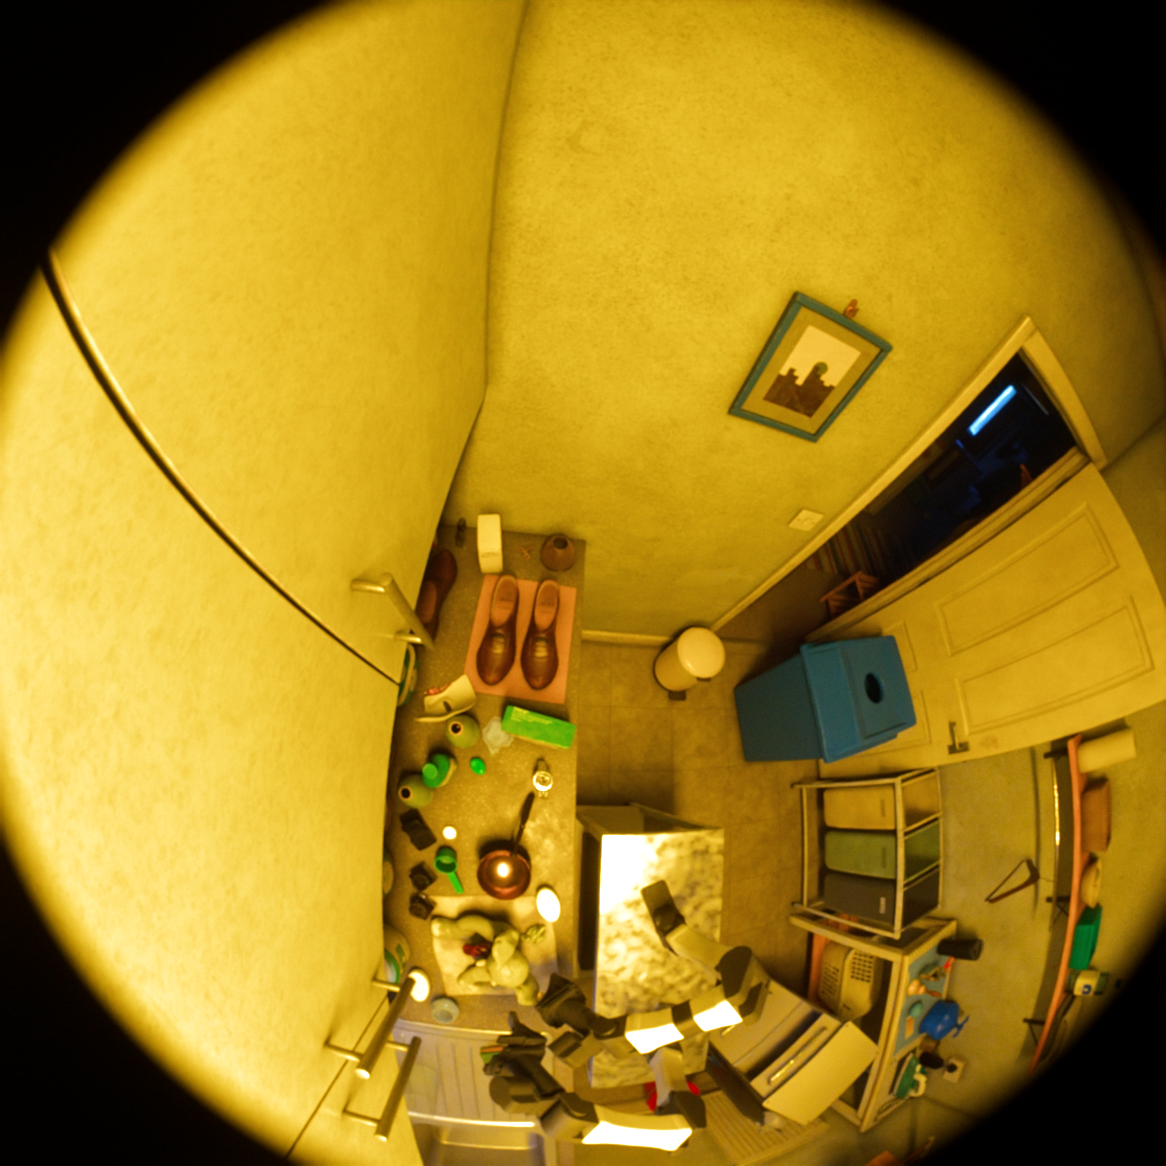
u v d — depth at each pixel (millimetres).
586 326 558
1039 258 190
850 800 1396
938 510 3829
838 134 191
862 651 1340
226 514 115
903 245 317
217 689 113
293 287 108
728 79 157
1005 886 636
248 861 108
